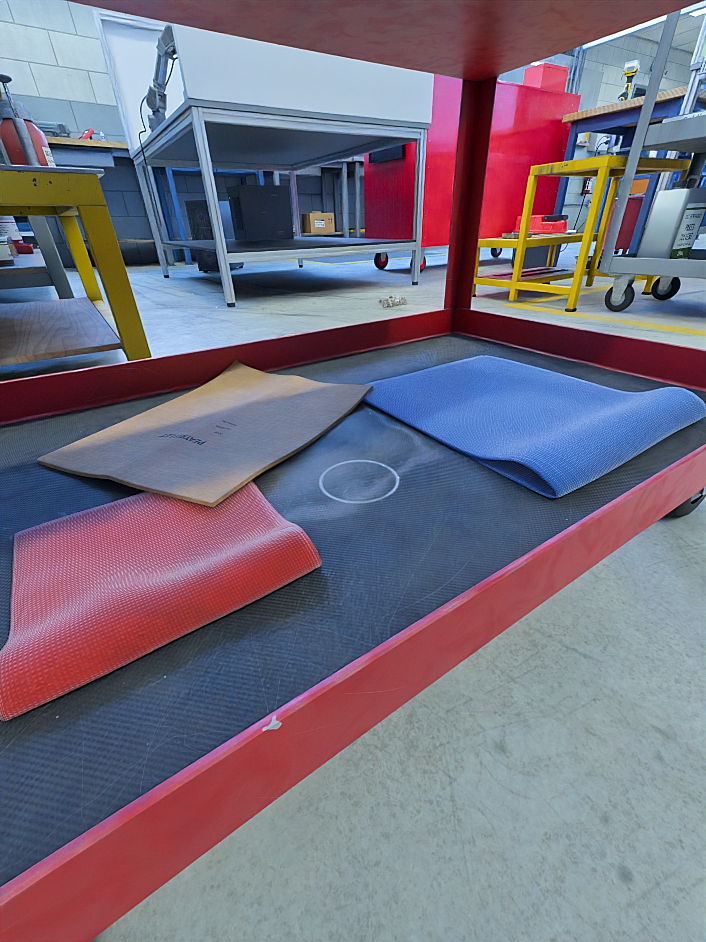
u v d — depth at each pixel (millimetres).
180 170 3691
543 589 224
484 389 501
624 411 394
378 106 1870
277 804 272
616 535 255
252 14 392
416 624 166
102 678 199
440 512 303
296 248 1954
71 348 744
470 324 749
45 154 1084
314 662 202
